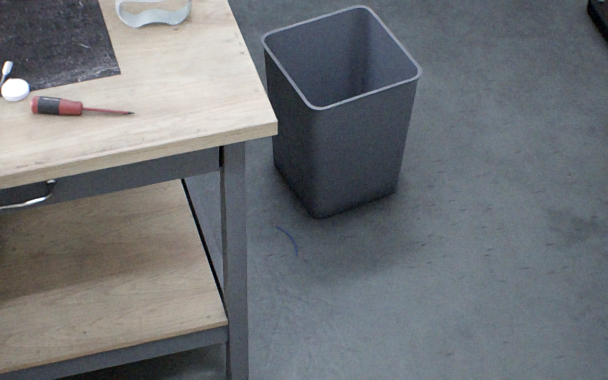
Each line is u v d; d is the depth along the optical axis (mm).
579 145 3950
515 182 3847
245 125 2706
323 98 3834
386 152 3663
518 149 3935
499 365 3424
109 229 3373
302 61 3713
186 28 2898
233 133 2705
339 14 3669
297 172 3706
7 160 2631
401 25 4291
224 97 2758
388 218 3749
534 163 3898
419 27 4286
